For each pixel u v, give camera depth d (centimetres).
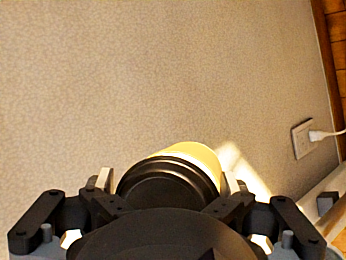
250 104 98.1
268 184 100.8
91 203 23.8
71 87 64.2
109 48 70.0
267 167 101.1
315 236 20.8
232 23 95.9
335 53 131.8
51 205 23.6
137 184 28.6
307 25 123.7
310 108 119.9
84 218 25.4
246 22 100.1
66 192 62.0
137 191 28.7
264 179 99.7
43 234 21.2
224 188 28.3
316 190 107.7
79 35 65.9
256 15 103.6
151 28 77.4
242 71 97.0
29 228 21.0
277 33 110.2
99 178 27.8
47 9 62.1
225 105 91.3
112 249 15.1
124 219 17.1
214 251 13.4
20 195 56.8
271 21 108.6
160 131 76.8
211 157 34.2
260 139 99.9
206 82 87.3
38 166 59.1
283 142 107.4
